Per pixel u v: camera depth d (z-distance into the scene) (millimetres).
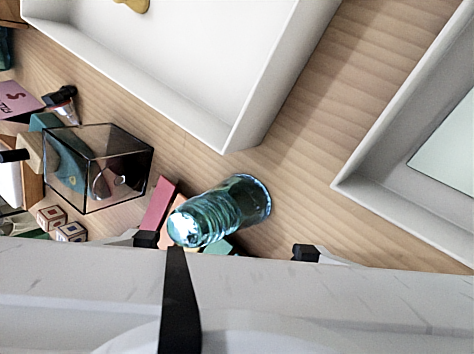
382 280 94
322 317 69
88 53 286
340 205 229
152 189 329
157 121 316
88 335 58
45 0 315
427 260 205
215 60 250
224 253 287
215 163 288
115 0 254
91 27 326
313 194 239
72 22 342
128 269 83
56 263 82
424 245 203
